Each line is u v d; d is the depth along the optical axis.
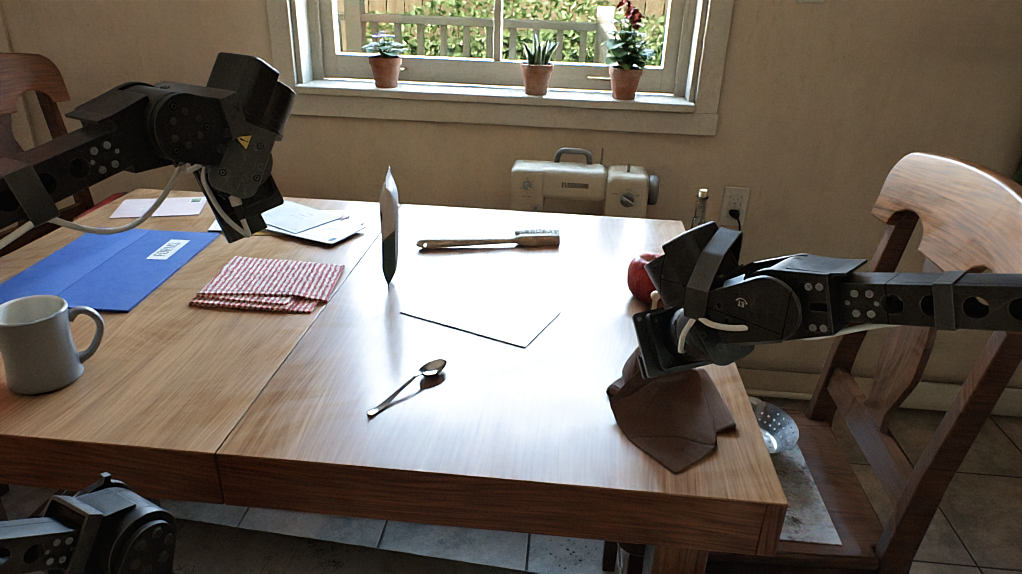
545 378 0.900
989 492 1.844
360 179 2.061
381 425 0.800
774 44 1.799
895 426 2.099
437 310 1.059
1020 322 0.466
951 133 1.849
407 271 1.192
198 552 0.831
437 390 0.868
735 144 1.915
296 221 1.365
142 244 1.251
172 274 1.148
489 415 0.824
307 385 0.869
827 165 1.915
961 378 2.145
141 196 1.507
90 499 0.637
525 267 1.223
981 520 1.749
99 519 0.610
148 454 0.756
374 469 0.735
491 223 1.421
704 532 0.728
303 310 1.043
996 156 1.863
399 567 0.819
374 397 0.850
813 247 2.016
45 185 0.537
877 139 1.873
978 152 1.863
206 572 0.804
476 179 2.027
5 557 0.575
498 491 0.731
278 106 0.664
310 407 0.827
